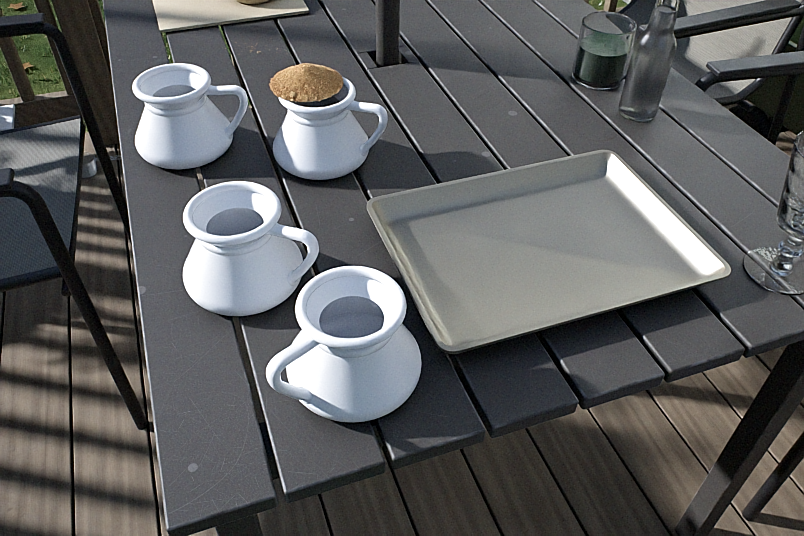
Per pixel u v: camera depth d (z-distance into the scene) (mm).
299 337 635
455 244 802
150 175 891
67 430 1446
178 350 684
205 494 574
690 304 739
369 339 568
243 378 660
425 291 746
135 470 1383
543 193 874
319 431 619
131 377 1548
